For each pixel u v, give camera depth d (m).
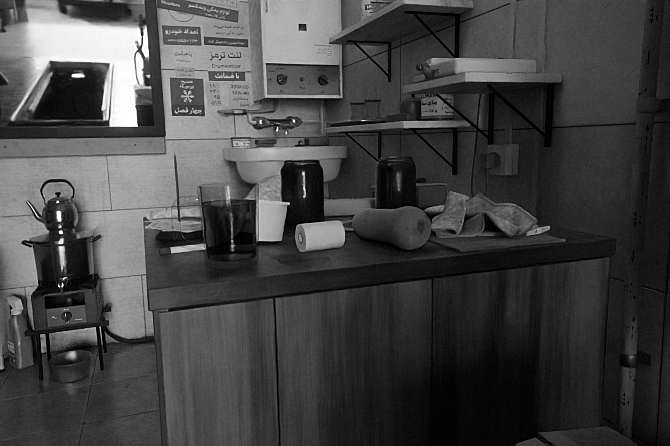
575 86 1.073
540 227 0.774
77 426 1.637
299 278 0.592
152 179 2.257
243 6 2.284
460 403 0.697
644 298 0.961
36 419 1.687
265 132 2.392
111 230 2.231
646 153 0.899
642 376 0.978
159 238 0.802
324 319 0.612
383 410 0.657
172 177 2.283
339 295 0.615
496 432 0.724
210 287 0.560
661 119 0.907
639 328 0.976
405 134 1.764
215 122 2.311
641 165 0.904
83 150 2.096
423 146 1.656
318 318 0.610
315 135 2.474
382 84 1.897
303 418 0.621
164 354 0.555
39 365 1.956
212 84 2.284
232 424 0.592
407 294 0.646
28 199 2.111
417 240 0.677
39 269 1.944
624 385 0.969
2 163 2.065
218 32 2.263
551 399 0.750
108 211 2.216
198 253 0.706
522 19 1.203
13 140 2.012
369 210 0.749
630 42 0.952
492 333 0.698
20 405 1.781
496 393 0.715
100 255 2.230
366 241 0.762
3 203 2.085
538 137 1.169
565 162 1.111
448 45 1.487
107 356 2.162
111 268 2.252
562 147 1.116
